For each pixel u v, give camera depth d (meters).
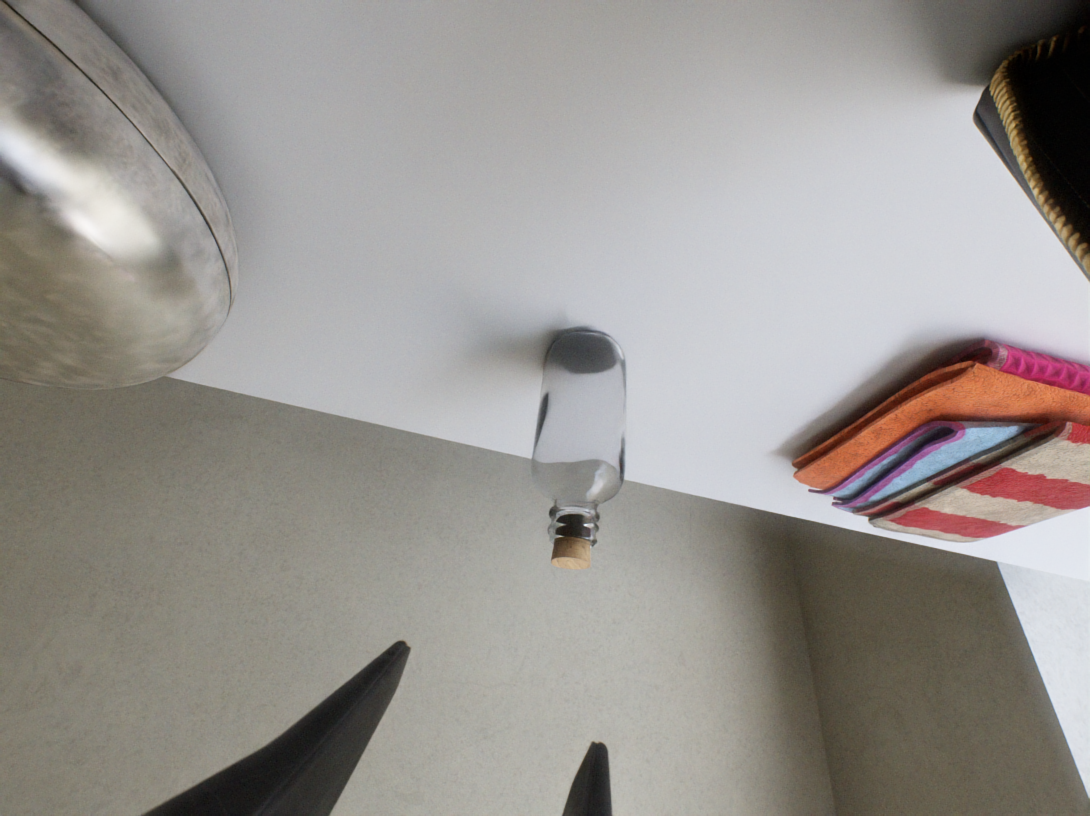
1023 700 0.470
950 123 0.135
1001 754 0.476
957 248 0.168
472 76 0.137
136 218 0.125
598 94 0.138
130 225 0.125
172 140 0.132
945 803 0.511
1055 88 0.117
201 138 0.160
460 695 0.564
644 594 0.696
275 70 0.140
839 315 0.199
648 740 0.602
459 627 0.600
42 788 0.428
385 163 0.161
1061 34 0.117
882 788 0.578
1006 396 0.195
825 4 0.116
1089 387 0.201
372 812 0.489
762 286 0.190
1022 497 0.239
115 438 0.586
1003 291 0.181
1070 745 0.431
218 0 0.127
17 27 0.102
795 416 0.262
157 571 0.534
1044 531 0.358
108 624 0.498
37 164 0.108
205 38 0.135
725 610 0.723
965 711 0.515
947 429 0.221
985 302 0.186
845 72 0.128
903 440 0.233
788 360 0.225
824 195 0.157
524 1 0.121
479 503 0.688
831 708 0.670
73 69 0.110
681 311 0.205
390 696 0.092
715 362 0.231
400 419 0.304
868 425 0.238
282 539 0.588
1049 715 0.449
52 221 0.114
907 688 0.578
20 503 0.525
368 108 0.147
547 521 0.706
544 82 0.136
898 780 0.562
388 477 0.666
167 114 0.133
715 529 0.789
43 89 0.106
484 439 0.316
